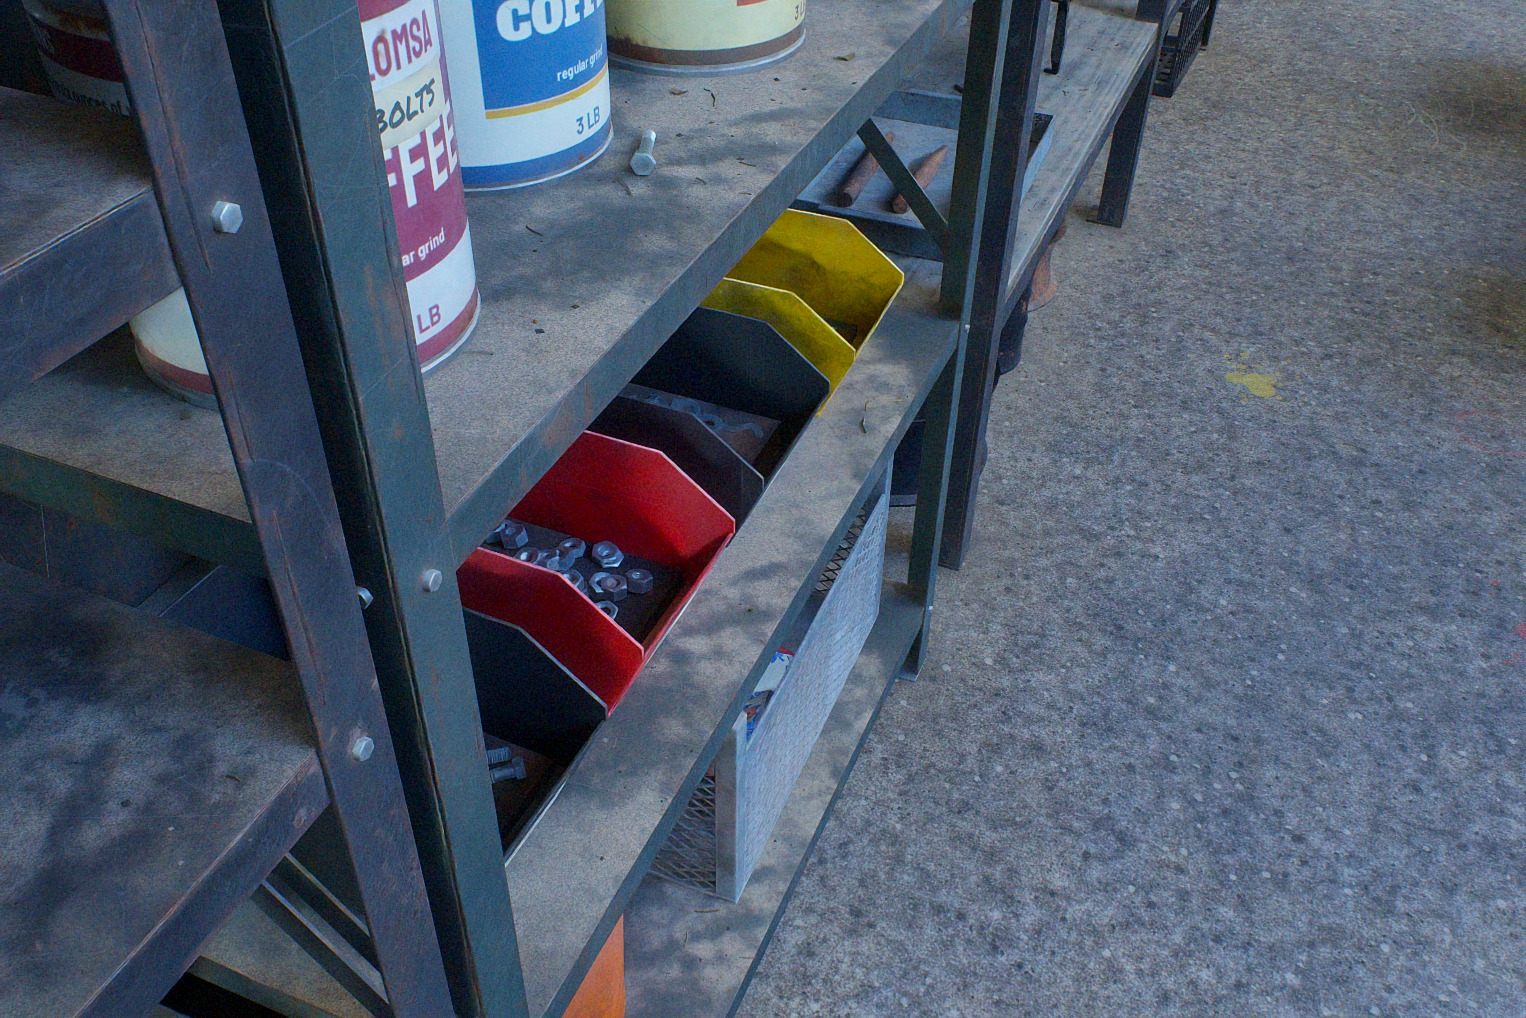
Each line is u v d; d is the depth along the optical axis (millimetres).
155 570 1048
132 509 553
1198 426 2143
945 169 1928
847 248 1298
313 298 433
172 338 567
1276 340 2347
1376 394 2222
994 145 1484
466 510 545
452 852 608
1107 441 2108
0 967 421
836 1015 1345
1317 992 1376
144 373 604
